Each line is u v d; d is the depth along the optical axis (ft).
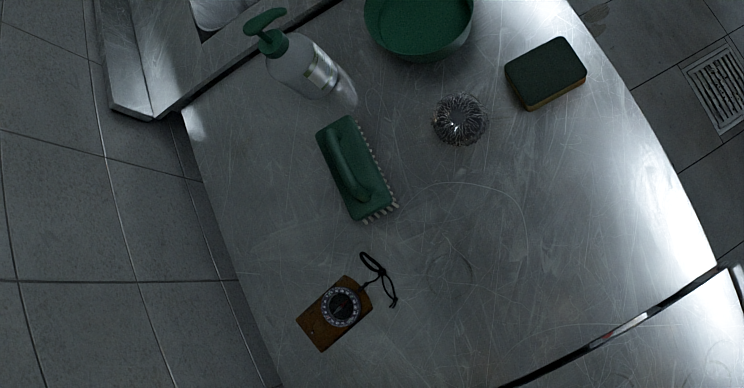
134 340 1.758
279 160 2.313
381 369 2.030
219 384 2.100
